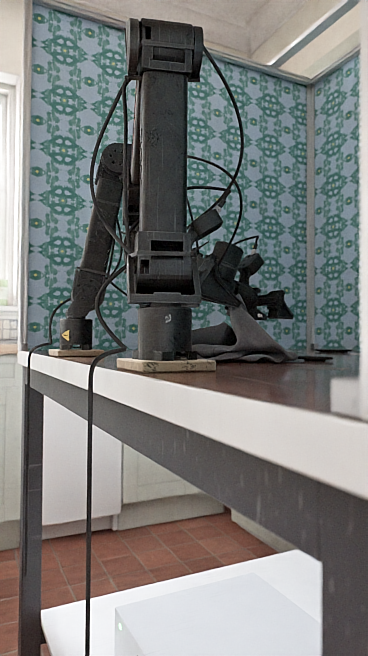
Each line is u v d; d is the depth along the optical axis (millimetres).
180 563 2021
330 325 1596
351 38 2020
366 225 216
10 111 2771
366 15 218
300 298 1664
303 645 941
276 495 287
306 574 1453
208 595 1120
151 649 926
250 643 946
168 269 541
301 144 1679
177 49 552
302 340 1664
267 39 3183
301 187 1675
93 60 1353
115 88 1381
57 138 1305
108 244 921
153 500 2432
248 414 297
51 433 2162
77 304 886
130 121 1399
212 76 1524
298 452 255
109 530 2360
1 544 2123
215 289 772
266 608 1068
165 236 542
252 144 1587
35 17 1285
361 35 221
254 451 291
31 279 1267
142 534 2316
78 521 2289
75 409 731
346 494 237
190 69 551
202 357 749
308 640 956
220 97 1536
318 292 1650
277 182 1630
